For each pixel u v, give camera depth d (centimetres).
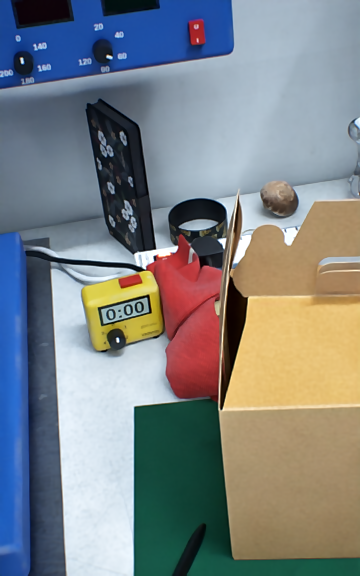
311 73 101.1
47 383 85.7
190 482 74.8
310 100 103.1
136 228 96.9
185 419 80.4
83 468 77.1
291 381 59.2
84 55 78.4
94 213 107.9
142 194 94.1
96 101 99.1
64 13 75.8
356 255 59.7
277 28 97.2
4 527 66.7
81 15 76.2
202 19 78.1
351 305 61.4
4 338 83.7
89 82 97.6
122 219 99.4
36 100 97.9
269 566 67.8
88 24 76.8
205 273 88.3
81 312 93.8
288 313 61.5
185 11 77.4
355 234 58.6
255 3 95.1
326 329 60.7
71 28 76.8
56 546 70.9
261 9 95.6
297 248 59.5
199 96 100.6
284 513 64.7
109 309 85.2
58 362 88.0
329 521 65.1
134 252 100.4
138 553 69.8
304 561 67.9
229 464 61.6
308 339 60.5
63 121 99.9
